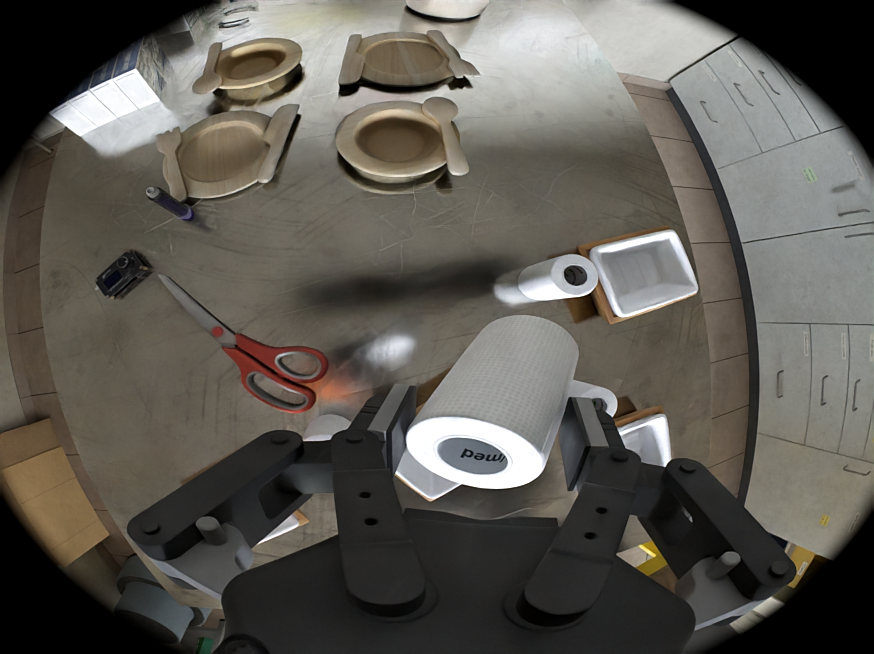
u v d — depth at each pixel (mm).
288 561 62
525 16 406
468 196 404
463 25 391
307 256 380
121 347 349
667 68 1226
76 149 314
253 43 319
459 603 55
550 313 423
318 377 377
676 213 449
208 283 364
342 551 59
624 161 434
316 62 365
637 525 462
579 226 426
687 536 77
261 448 98
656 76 1326
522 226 415
